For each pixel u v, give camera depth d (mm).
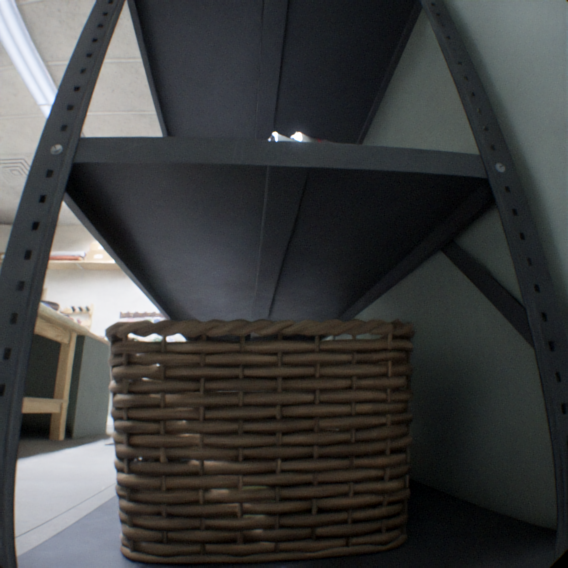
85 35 336
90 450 1912
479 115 342
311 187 372
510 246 286
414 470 554
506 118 354
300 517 265
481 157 322
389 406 293
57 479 1120
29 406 2022
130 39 2562
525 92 322
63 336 2503
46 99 2947
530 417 318
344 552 258
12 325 226
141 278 599
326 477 276
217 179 355
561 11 251
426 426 525
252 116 730
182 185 363
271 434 283
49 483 1050
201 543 252
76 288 4983
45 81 2760
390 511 271
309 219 438
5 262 241
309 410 286
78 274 5061
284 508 264
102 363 3102
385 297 699
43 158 276
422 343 548
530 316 264
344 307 853
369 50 583
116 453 276
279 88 662
